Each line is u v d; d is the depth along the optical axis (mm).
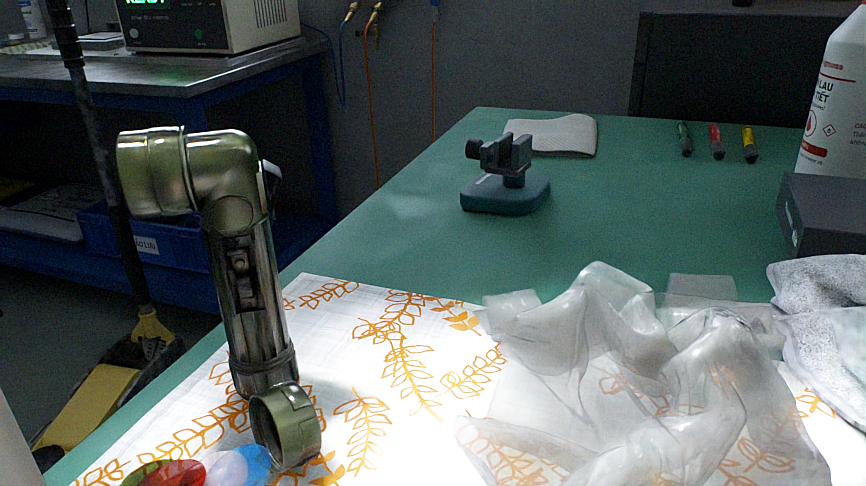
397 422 403
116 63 1738
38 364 1850
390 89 2005
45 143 2804
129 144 333
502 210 689
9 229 2240
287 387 362
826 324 441
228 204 355
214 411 420
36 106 2555
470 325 501
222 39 1614
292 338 494
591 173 805
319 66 1997
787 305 485
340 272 592
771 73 956
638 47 1015
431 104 1973
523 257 605
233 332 400
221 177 348
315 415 354
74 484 366
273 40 1779
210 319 2040
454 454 377
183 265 1944
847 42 658
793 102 963
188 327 2002
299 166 2293
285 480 363
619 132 961
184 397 434
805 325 441
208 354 481
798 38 921
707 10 978
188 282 1876
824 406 400
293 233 2161
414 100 1990
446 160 872
